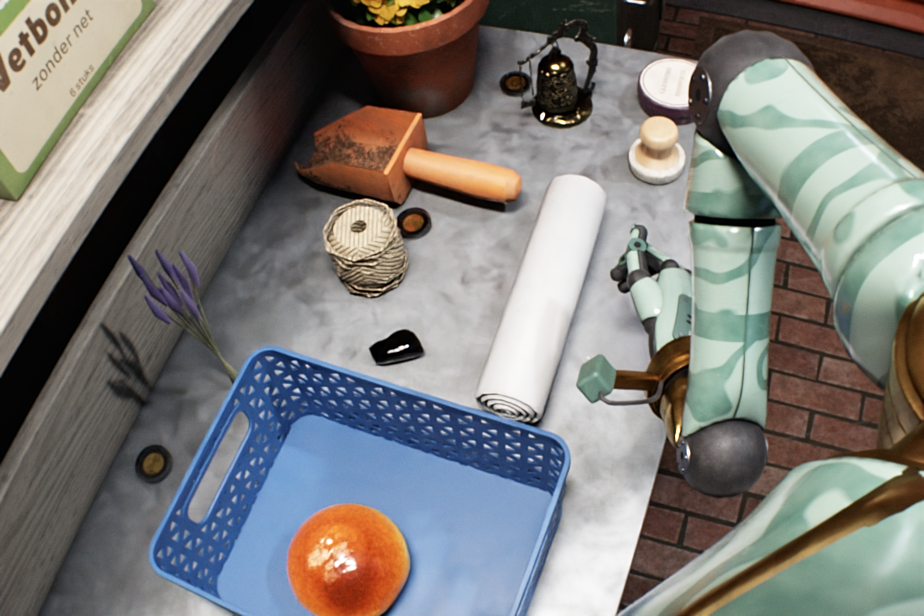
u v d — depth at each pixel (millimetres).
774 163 352
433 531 670
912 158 1852
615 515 662
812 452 1530
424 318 787
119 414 742
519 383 673
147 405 776
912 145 1874
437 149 899
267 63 843
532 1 1176
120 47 543
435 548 662
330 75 978
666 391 526
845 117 338
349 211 779
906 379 238
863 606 163
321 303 812
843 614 163
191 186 773
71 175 484
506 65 958
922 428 218
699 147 432
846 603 166
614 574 637
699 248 455
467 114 922
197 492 721
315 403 717
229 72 914
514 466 660
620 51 948
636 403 500
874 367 294
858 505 195
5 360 436
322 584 604
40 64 472
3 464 623
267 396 690
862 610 163
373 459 711
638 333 748
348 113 949
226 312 822
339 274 795
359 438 723
